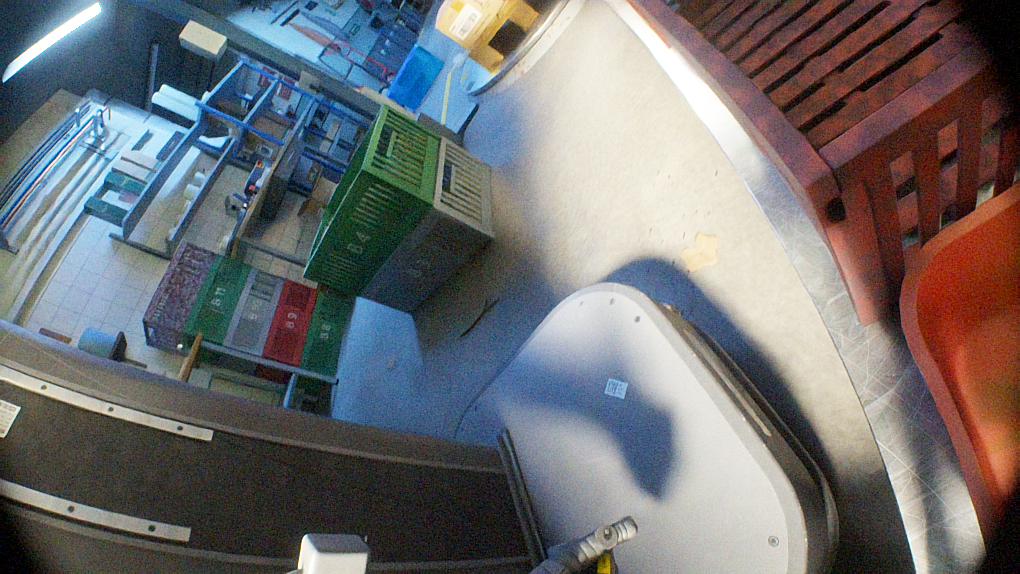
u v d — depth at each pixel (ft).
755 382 1.668
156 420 0.857
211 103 9.061
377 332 6.439
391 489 1.201
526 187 4.038
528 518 1.428
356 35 18.606
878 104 0.993
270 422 1.107
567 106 3.938
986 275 0.568
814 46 1.236
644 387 1.266
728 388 1.109
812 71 1.226
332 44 15.506
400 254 4.345
